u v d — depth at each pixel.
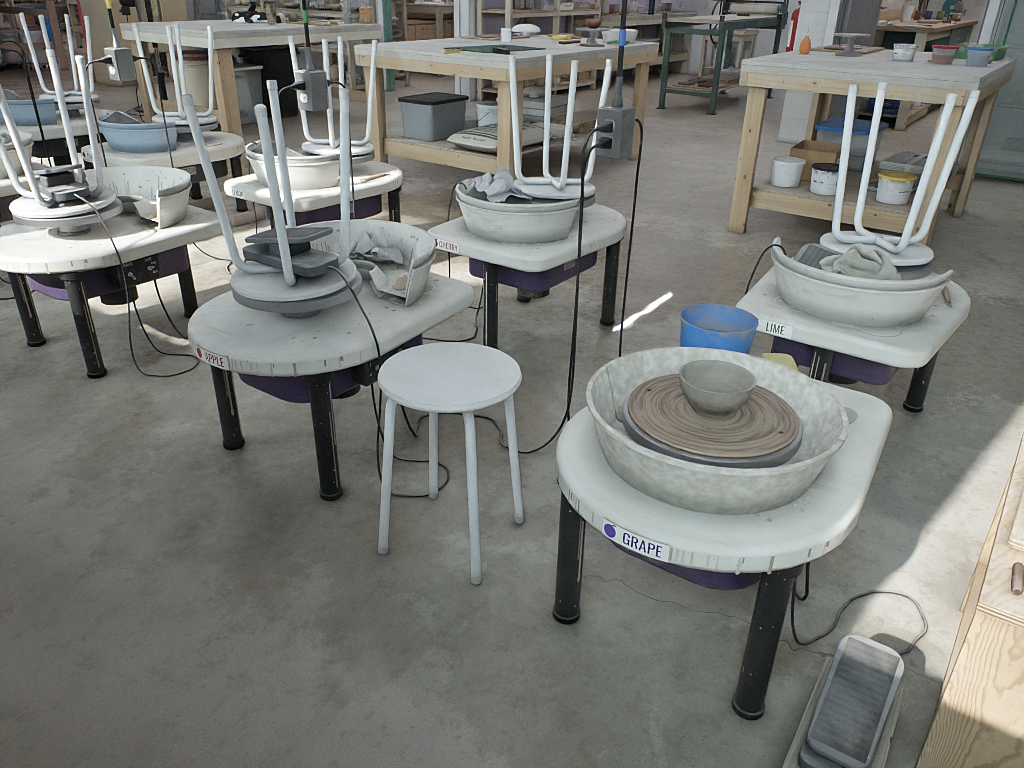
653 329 3.030
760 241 4.081
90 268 2.421
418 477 2.109
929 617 1.681
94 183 2.813
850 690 1.322
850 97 2.081
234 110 6.050
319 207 3.105
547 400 2.506
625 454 1.310
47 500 1.985
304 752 1.360
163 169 2.861
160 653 1.550
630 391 1.581
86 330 2.502
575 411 2.446
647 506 1.311
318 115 7.359
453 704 1.456
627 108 1.923
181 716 1.420
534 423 2.375
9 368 2.629
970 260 3.869
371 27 6.861
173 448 2.212
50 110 4.297
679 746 1.386
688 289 3.428
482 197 2.620
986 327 3.114
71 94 4.541
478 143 4.675
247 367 1.805
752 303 2.145
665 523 1.271
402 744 1.378
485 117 5.201
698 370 1.444
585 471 1.400
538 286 2.671
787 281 2.096
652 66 11.391
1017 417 2.469
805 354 2.189
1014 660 1.128
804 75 3.696
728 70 8.858
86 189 2.474
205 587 1.718
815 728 1.274
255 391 2.520
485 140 4.668
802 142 4.440
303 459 2.175
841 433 1.317
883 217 3.796
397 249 2.235
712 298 3.337
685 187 5.106
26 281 2.694
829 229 4.305
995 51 4.037
